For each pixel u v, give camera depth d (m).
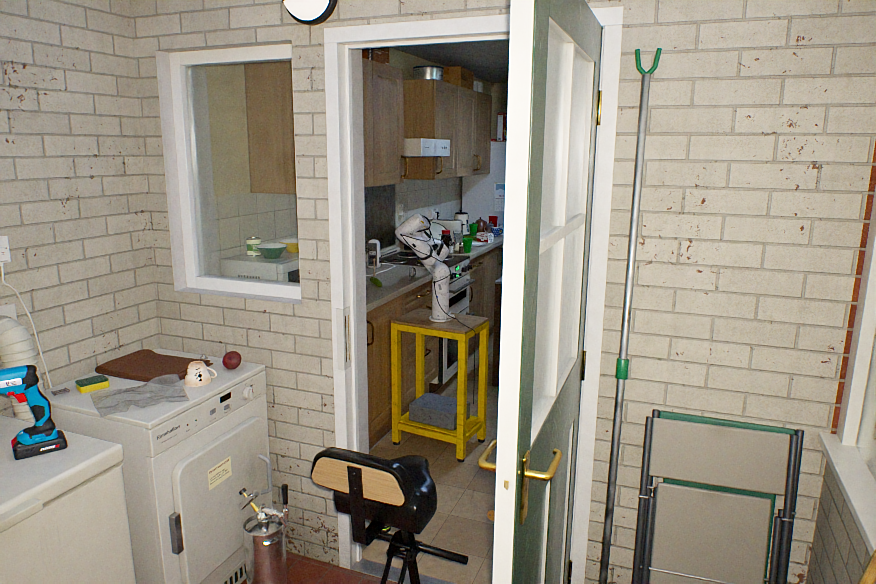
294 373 2.460
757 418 1.857
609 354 1.985
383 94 3.770
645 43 1.767
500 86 6.849
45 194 2.147
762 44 1.662
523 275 1.133
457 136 5.051
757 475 1.817
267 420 2.560
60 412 2.074
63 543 1.635
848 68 1.602
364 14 2.059
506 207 1.119
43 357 2.193
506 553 1.262
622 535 2.090
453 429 3.494
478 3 1.916
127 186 2.469
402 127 4.060
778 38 1.646
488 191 6.059
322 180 2.241
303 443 2.515
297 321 2.405
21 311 2.102
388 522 1.879
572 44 1.418
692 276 1.846
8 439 1.806
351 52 2.310
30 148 2.082
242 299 2.482
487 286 5.330
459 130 5.083
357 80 2.370
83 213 2.294
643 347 1.941
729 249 1.794
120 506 1.805
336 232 2.263
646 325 1.924
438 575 2.525
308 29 2.144
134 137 2.480
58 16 2.130
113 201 2.414
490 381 4.666
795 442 1.783
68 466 1.656
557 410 1.613
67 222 2.236
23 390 1.675
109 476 1.759
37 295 2.152
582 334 1.952
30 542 1.545
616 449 1.880
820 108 1.643
